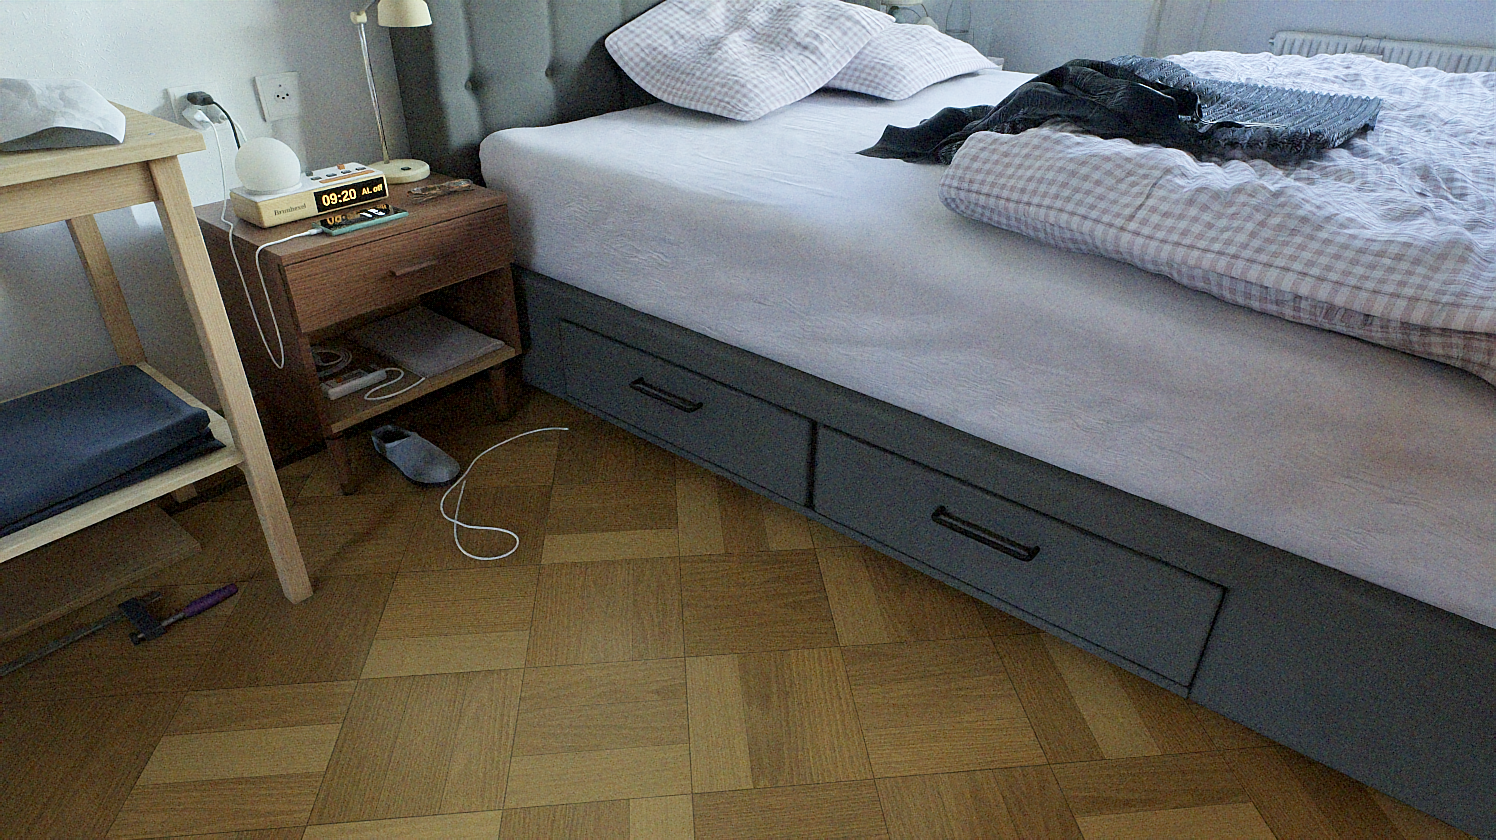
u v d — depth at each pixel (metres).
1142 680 1.398
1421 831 1.177
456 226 1.719
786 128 2.023
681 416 1.772
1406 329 1.012
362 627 1.480
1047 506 1.311
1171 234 1.125
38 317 1.555
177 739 1.283
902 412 1.452
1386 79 1.983
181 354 1.757
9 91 1.077
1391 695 1.101
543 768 1.247
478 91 1.952
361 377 1.786
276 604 1.526
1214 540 1.175
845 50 2.210
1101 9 3.465
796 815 1.188
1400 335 1.018
